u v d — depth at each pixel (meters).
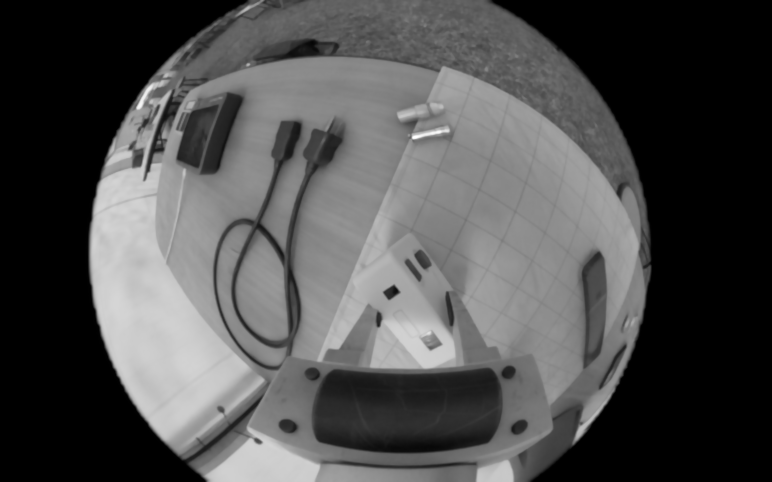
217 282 0.343
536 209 0.163
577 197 0.138
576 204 0.141
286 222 0.256
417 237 0.210
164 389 0.186
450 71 0.153
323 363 0.081
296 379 0.072
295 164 0.235
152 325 0.295
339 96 0.200
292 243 0.259
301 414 0.056
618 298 0.116
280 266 0.274
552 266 0.167
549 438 0.136
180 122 0.303
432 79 0.164
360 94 0.192
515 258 0.181
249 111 0.242
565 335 0.168
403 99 0.181
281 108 0.225
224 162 0.277
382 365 0.257
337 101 0.202
